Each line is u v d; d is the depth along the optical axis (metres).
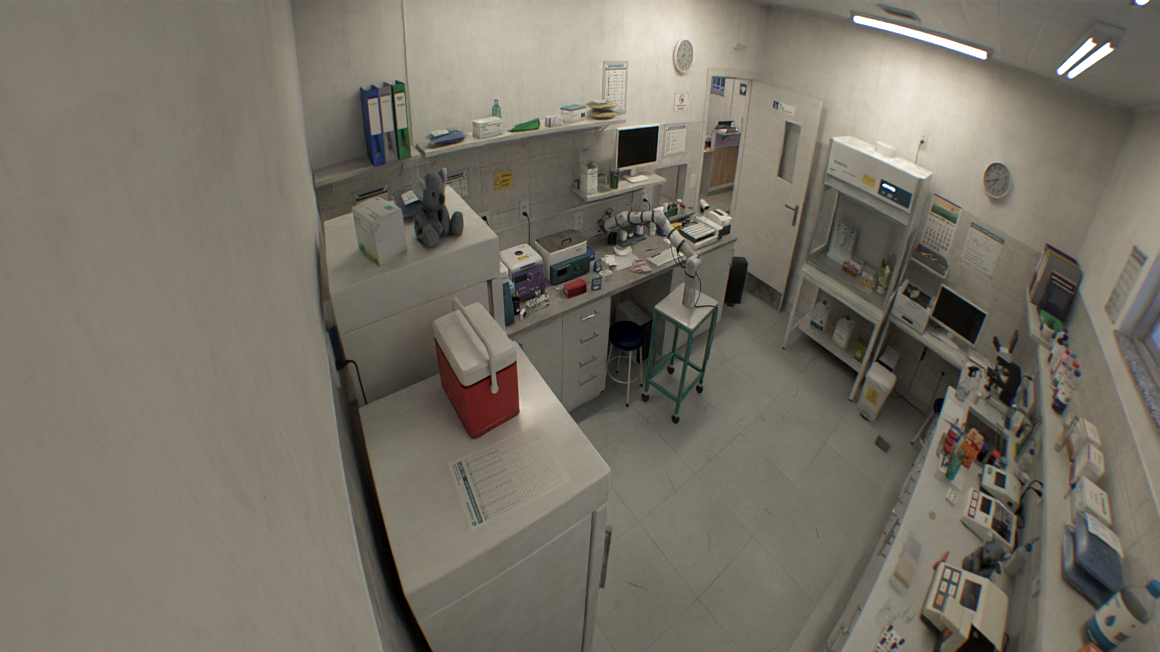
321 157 2.080
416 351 1.395
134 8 0.155
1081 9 0.699
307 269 1.034
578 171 3.250
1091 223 1.731
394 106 2.000
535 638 1.266
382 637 0.588
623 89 3.196
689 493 2.818
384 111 1.977
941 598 1.136
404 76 2.208
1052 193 1.962
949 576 1.194
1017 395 2.276
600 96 3.101
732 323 4.430
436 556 0.881
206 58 0.306
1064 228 1.922
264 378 0.384
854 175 3.027
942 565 1.254
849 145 3.040
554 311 2.801
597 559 1.283
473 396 1.095
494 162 2.791
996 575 1.216
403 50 2.143
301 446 0.483
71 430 0.085
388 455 1.090
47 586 0.059
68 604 0.064
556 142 3.028
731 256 3.960
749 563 2.381
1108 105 1.481
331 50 1.895
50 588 0.060
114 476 0.104
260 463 0.301
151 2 0.179
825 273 3.470
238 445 0.259
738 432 3.248
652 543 2.528
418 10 2.100
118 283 0.132
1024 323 2.321
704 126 3.931
